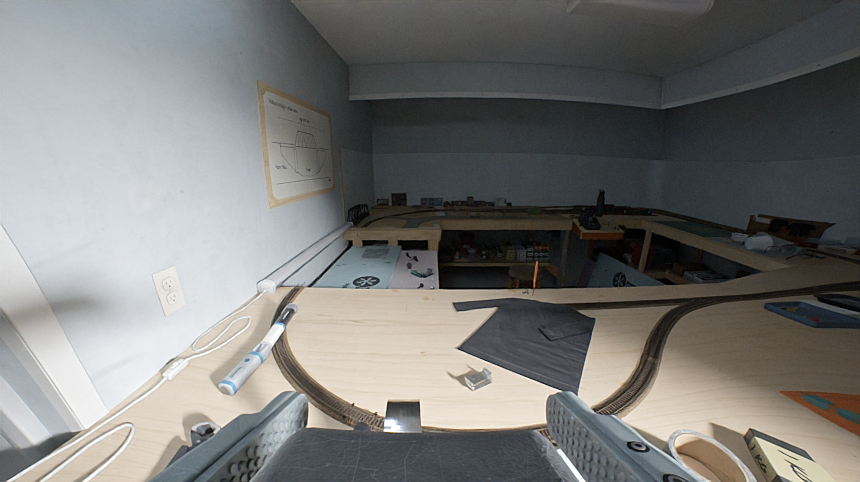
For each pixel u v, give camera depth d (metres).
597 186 2.956
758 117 1.744
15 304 0.318
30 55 0.336
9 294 0.314
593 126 2.792
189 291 0.658
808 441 0.358
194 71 0.631
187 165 0.645
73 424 0.381
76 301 0.385
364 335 0.728
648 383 0.500
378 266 1.618
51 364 0.348
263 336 0.710
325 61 1.556
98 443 0.364
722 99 2.008
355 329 0.755
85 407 0.384
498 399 0.509
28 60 0.335
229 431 0.076
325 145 1.618
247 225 0.919
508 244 2.880
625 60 1.693
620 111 2.725
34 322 0.333
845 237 1.351
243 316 0.806
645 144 2.808
